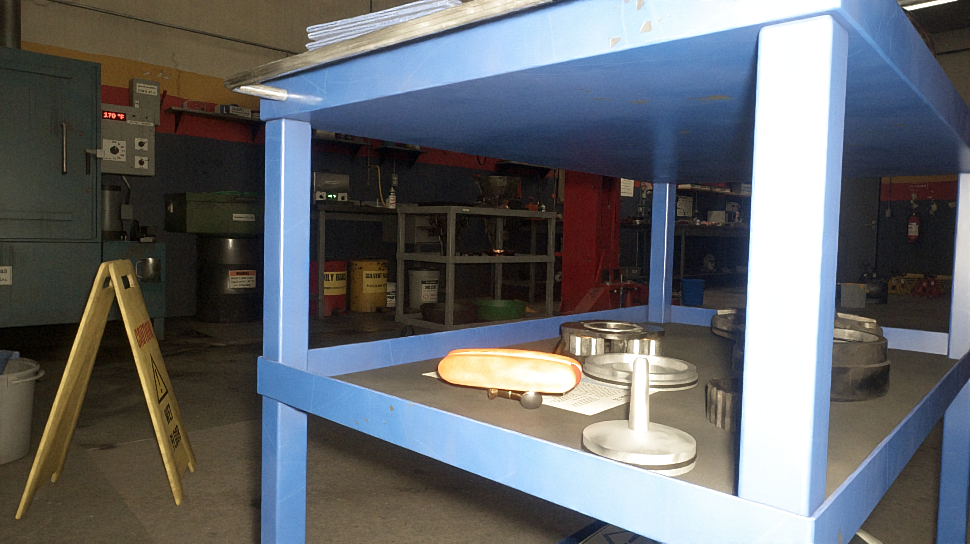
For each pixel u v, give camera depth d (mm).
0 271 3388
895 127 616
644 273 9037
